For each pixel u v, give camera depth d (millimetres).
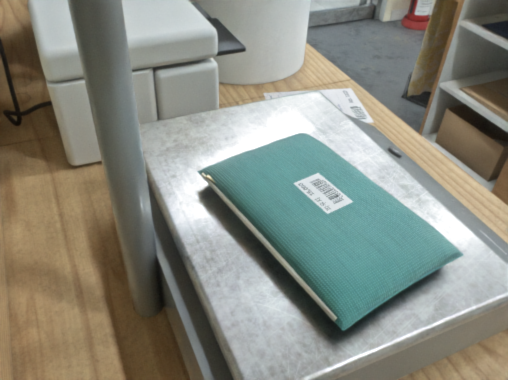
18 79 770
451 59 1875
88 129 568
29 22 949
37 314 436
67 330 424
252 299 331
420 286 345
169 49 548
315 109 531
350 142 484
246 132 491
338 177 393
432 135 2103
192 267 352
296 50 794
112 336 421
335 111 530
